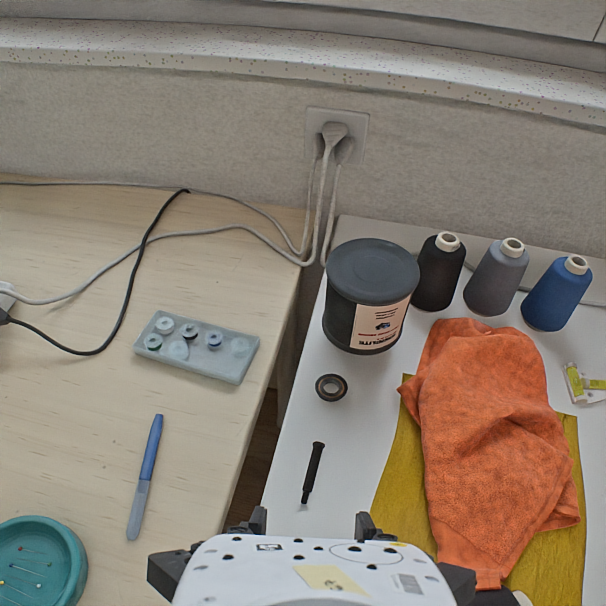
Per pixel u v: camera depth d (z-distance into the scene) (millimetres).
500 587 312
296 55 539
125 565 357
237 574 144
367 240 460
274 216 683
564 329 550
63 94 649
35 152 750
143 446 433
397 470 424
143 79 608
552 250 655
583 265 479
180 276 592
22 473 406
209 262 612
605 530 383
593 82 540
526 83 517
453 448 396
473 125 568
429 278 512
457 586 174
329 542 187
